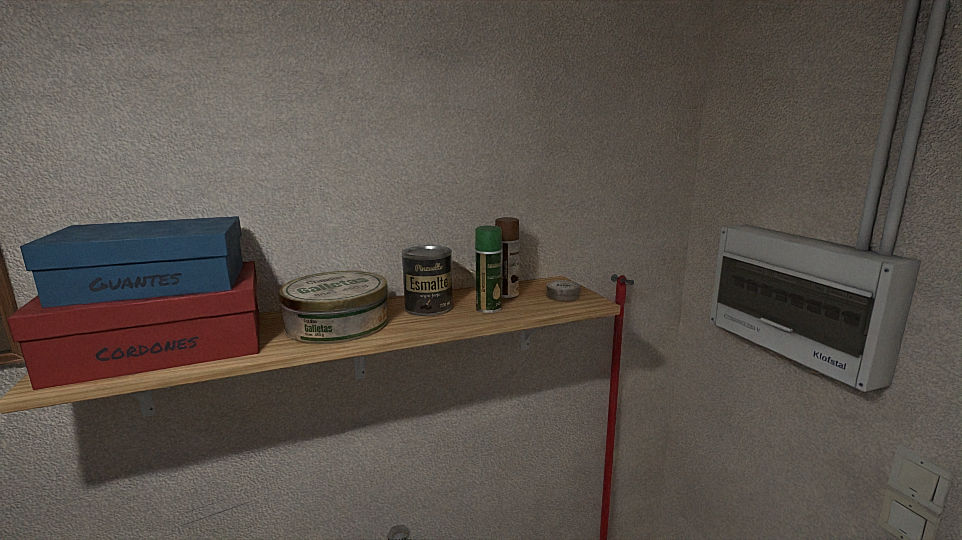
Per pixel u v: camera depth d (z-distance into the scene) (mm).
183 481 1027
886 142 865
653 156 1237
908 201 859
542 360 1274
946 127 800
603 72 1131
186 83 857
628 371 1389
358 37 934
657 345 1403
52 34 780
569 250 1219
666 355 1425
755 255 1071
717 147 1224
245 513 1093
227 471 1055
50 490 943
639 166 1230
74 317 699
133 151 855
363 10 926
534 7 1038
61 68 794
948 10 782
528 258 1184
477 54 1021
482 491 1312
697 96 1239
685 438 1440
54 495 948
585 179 1185
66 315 695
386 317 926
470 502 1307
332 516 1172
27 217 826
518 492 1358
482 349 1203
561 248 1210
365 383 1116
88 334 714
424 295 958
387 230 1046
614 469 1467
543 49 1068
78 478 955
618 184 1222
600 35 1106
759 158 1119
